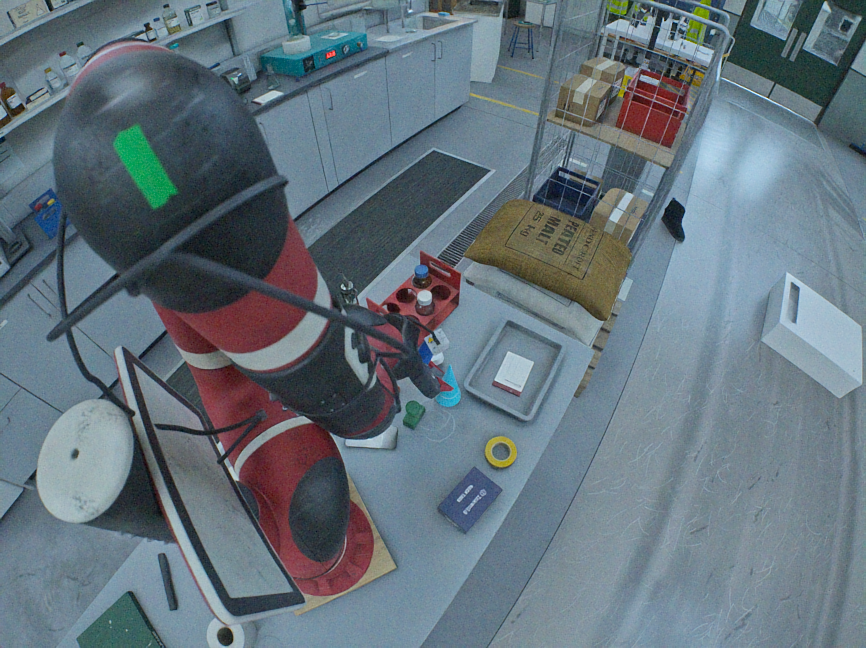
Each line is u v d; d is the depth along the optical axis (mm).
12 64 976
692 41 3727
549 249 1497
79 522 163
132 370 280
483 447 815
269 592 254
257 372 250
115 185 113
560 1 1195
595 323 1596
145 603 583
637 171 2456
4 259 1059
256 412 418
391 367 607
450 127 3266
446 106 3158
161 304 168
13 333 1113
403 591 647
